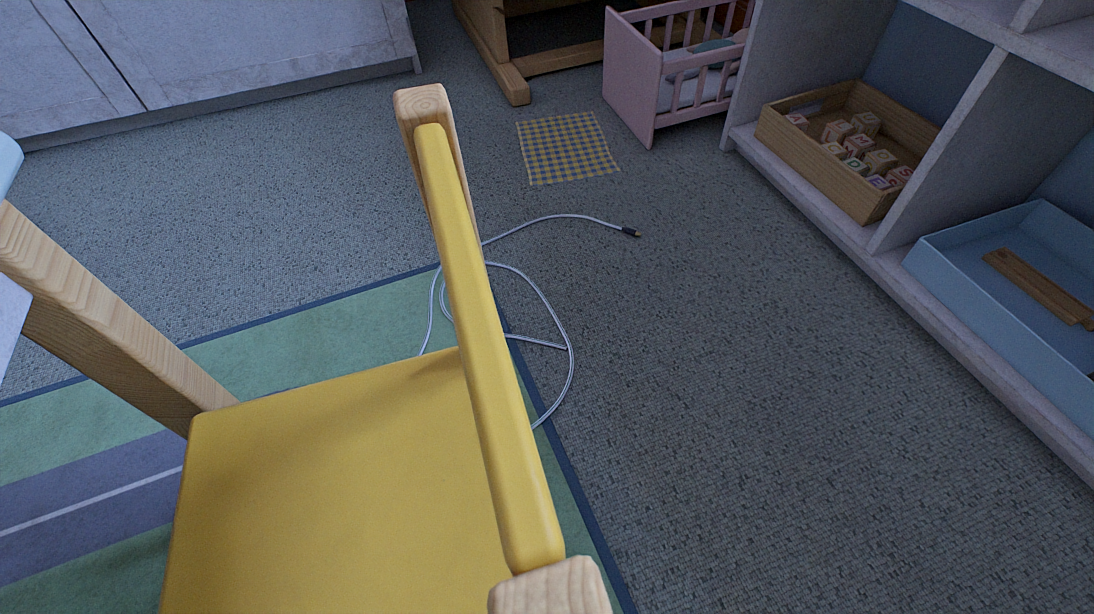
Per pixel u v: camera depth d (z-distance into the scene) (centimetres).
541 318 82.1
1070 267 76.1
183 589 33.6
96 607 58.1
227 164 112.5
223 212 102.1
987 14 55.8
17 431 72.6
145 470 68.2
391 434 39.9
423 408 41.2
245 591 33.3
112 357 37.2
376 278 89.1
